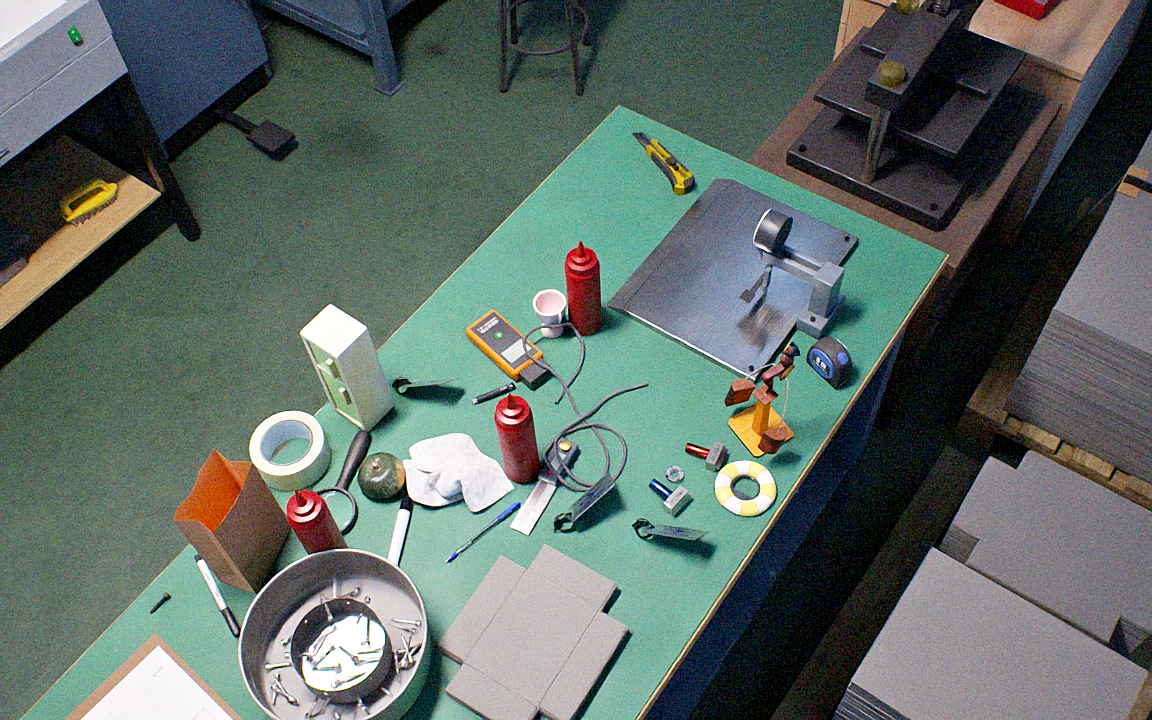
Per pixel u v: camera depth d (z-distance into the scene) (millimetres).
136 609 1548
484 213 3080
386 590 1550
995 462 2153
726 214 1920
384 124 3312
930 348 2748
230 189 3180
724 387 1728
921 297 1822
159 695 1469
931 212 2085
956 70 2129
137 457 2657
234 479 1535
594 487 1603
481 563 1570
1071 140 3007
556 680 1443
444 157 3218
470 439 1659
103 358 2838
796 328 1785
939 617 1845
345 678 1476
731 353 1746
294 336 2854
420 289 2928
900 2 1785
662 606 1520
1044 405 2386
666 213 1949
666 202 1964
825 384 1724
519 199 3106
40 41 2346
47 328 2906
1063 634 1817
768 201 1934
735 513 1593
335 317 1577
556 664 1456
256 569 1533
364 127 3309
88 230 2850
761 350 1747
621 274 1871
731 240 1885
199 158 3263
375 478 1603
